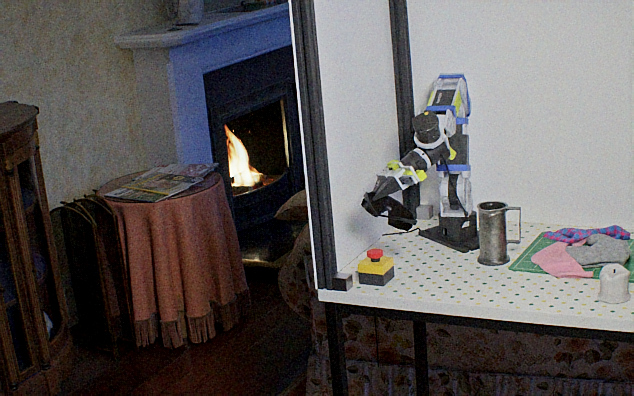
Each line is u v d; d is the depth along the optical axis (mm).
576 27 2582
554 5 2591
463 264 2551
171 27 4833
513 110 2737
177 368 4073
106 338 4314
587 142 2665
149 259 4244
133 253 4178
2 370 3541
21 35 4180
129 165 4917
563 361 3200
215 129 5440
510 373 3296
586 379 3194
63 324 4001
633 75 2548
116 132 4810
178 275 4274
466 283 2427
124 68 4826
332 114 2496
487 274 2470
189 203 4167
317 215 2422
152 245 4211
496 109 2759
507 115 2749
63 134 4475
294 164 6218
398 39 2796
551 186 2751
